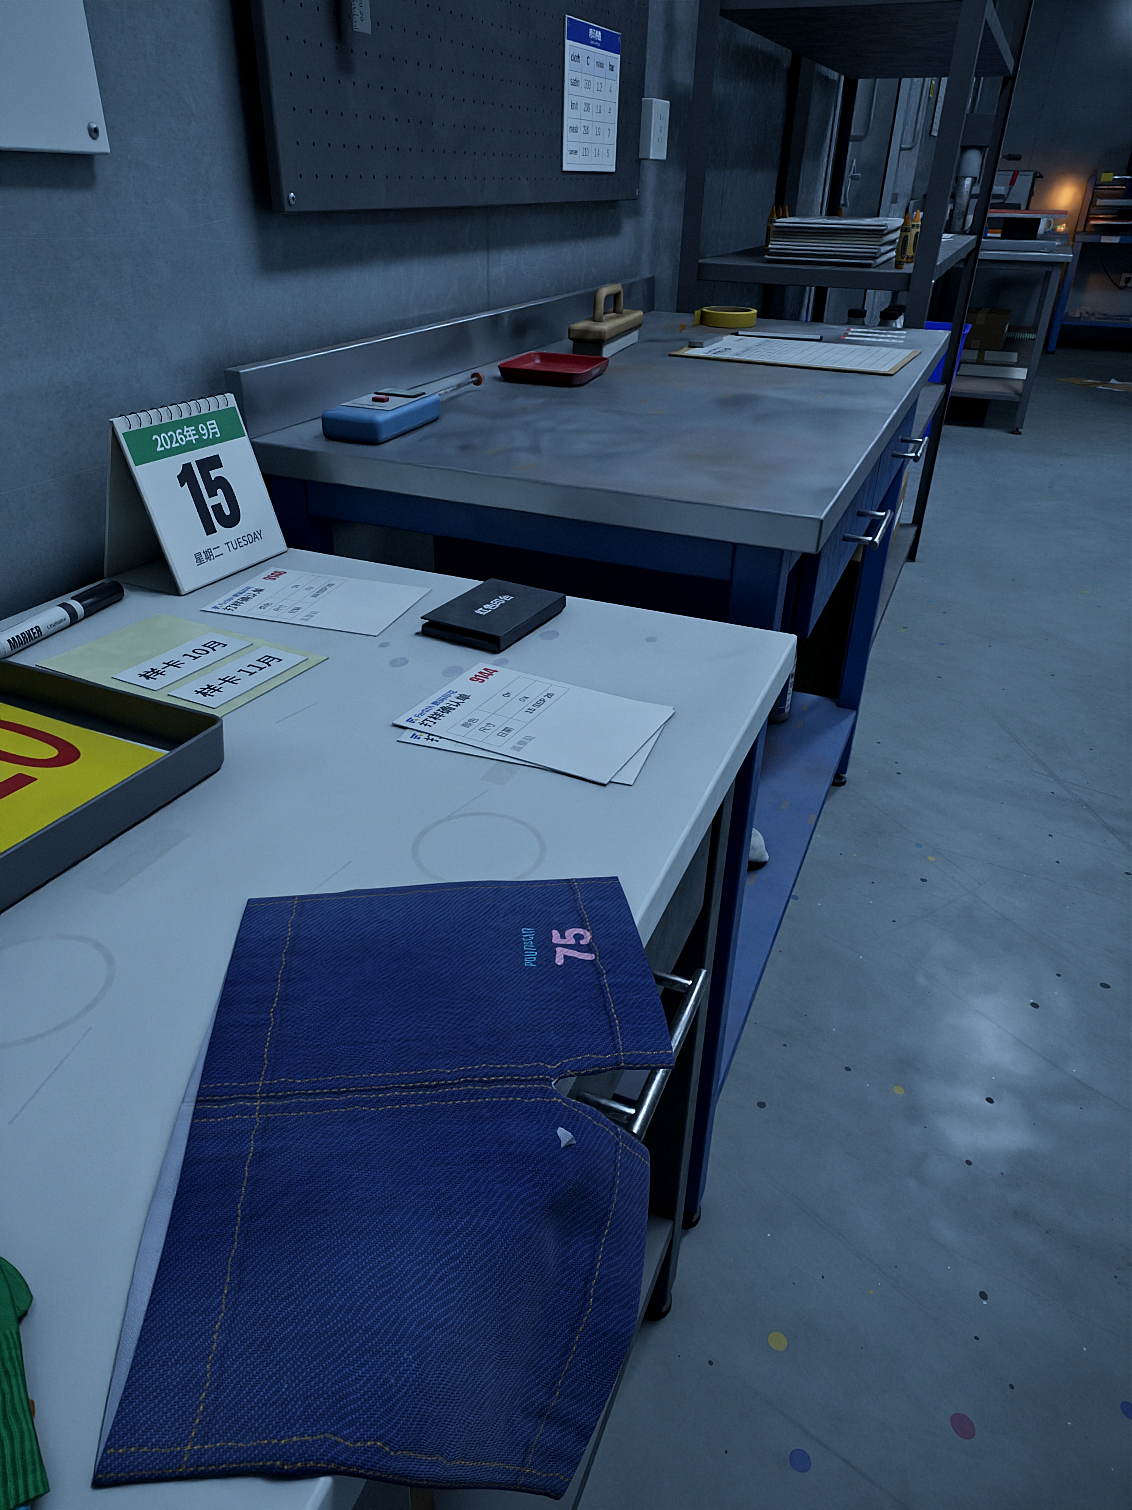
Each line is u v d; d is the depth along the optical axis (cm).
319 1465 27.6
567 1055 40.4
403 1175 35.1
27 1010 42.2
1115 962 168.8
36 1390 29.4
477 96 121.6
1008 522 385.2
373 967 44.4
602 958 45.3
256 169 95.5
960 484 432.1
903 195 475.5
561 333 155.8
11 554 79.4
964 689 257.8
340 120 99.6
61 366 80.2
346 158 101.6
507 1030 41.2
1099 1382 110.4
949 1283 119.2
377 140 105.6
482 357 134.1
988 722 242.3
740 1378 109.2
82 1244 33.3
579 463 91.1
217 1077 38.8
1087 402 595.8
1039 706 250.4
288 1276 31.7
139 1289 31.8
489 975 44.1
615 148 161.5
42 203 76.2
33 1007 42.3
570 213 160.1
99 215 80.8
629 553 87.9
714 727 65.2
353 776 58.8
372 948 45.4
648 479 86.9
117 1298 31.7
